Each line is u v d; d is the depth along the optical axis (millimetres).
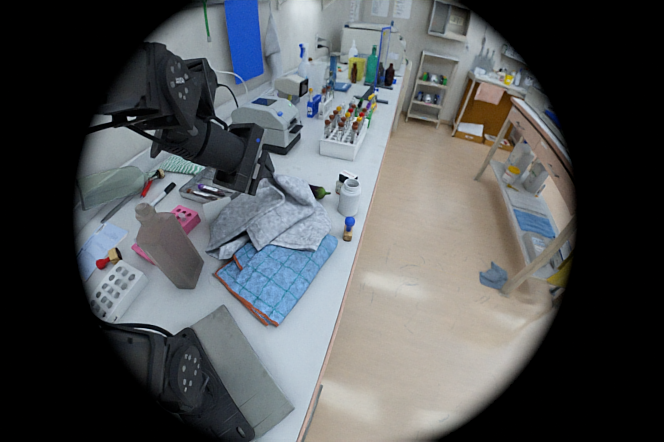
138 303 355
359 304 1231
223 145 278
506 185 1696
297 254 409
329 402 897
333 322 359
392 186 2004
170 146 229
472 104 2761
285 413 255
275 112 636
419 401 897
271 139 684
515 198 1570
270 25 928
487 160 1974
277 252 413
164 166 635
